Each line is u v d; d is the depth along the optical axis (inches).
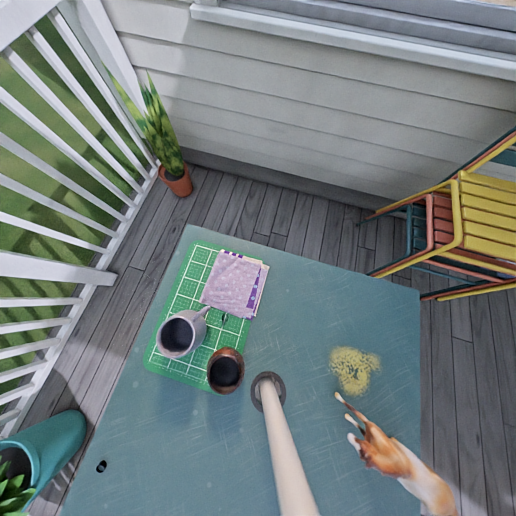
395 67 24.36
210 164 54.82
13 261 25.15
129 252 47.67
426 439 36.39
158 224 50.30
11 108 21.94
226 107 36.48
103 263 41.49
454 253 26.39
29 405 33.94
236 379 14.44
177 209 51.85
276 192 54.10
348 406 13.23
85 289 39.63
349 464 13.52
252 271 17.53
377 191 45.56
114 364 39.69
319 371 15.37
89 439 35.66
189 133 45.80
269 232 50.02
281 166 47.22
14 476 26.59
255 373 15.26
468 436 36.63
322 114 32.60
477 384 39.47
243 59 28.53
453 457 35.57
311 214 51.95
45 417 36.64
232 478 13.19
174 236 49.26
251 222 50.89
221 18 23.66
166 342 14.06
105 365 39.61
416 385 15.15
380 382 15.18
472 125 27.71
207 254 18.36
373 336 16.27
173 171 44.27
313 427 14.18
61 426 32.30
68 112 27.22
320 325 16.50
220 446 13.74
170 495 12.86
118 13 27.63
